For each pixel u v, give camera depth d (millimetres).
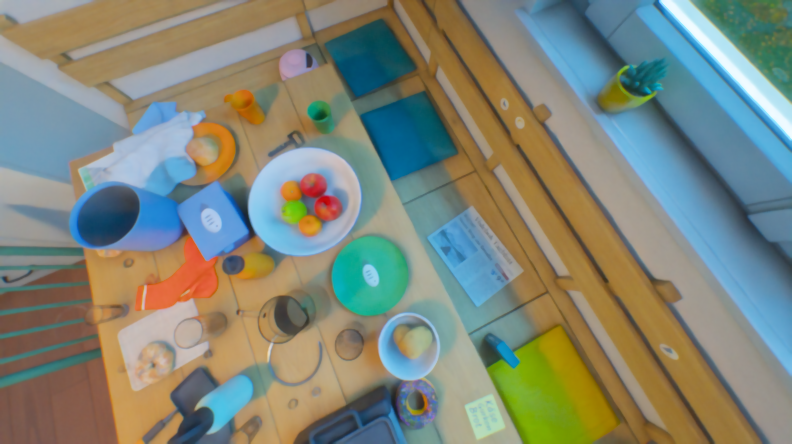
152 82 1146
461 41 848
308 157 718
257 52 1234
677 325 585
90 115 1118
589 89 585
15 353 1316
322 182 691
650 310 621
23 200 892
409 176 1075
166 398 622
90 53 958
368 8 1281
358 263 698
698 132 518
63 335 1337
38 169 836
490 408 620
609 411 838
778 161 443
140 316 668
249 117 762
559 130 703
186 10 927
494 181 1071
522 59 716
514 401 841
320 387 630
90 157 778
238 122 810
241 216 697
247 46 1188
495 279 967
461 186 1065
